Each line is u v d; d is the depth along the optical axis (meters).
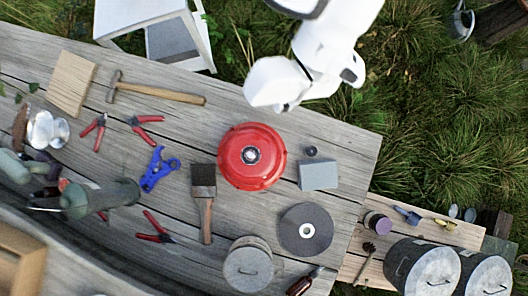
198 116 0.723
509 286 0.793
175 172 0.707
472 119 1.586
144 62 0.733
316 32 0.374
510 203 1.534
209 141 0.718
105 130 0.711
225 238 0.698
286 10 0.350
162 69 0.732
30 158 0.681
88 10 1.592
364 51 1.586
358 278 1.026
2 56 0.722
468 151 1.499
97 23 0.837
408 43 1.611
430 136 1.571
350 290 1.225
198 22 1.445
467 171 1.477
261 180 0.648
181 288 0.647
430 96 1.583
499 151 1.544
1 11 1.518
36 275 0.310
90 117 0.713
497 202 1.552
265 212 0.705
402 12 1.515
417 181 1.528
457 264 0.802
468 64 1.519
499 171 1.526
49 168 0.648
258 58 1.576
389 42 1.607
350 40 0.376
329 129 0.730
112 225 0.687
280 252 0.696
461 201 1.540
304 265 0.695
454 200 1.485
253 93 0.438
